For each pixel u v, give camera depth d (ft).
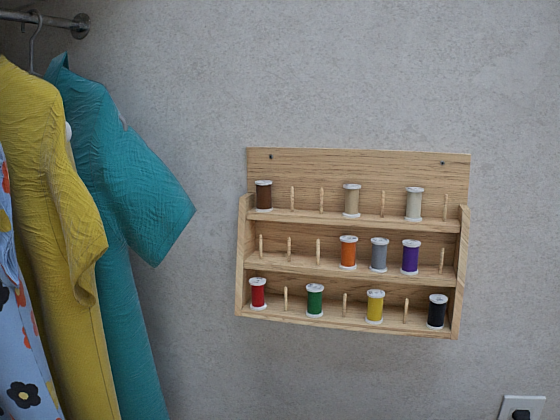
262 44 2.058
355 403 2.410
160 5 2.156
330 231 2.165
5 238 1.258
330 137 2.079
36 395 1.373
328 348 2.367
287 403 2.549
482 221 1.960
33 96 1.524
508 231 1.932
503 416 2.129
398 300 2.149
